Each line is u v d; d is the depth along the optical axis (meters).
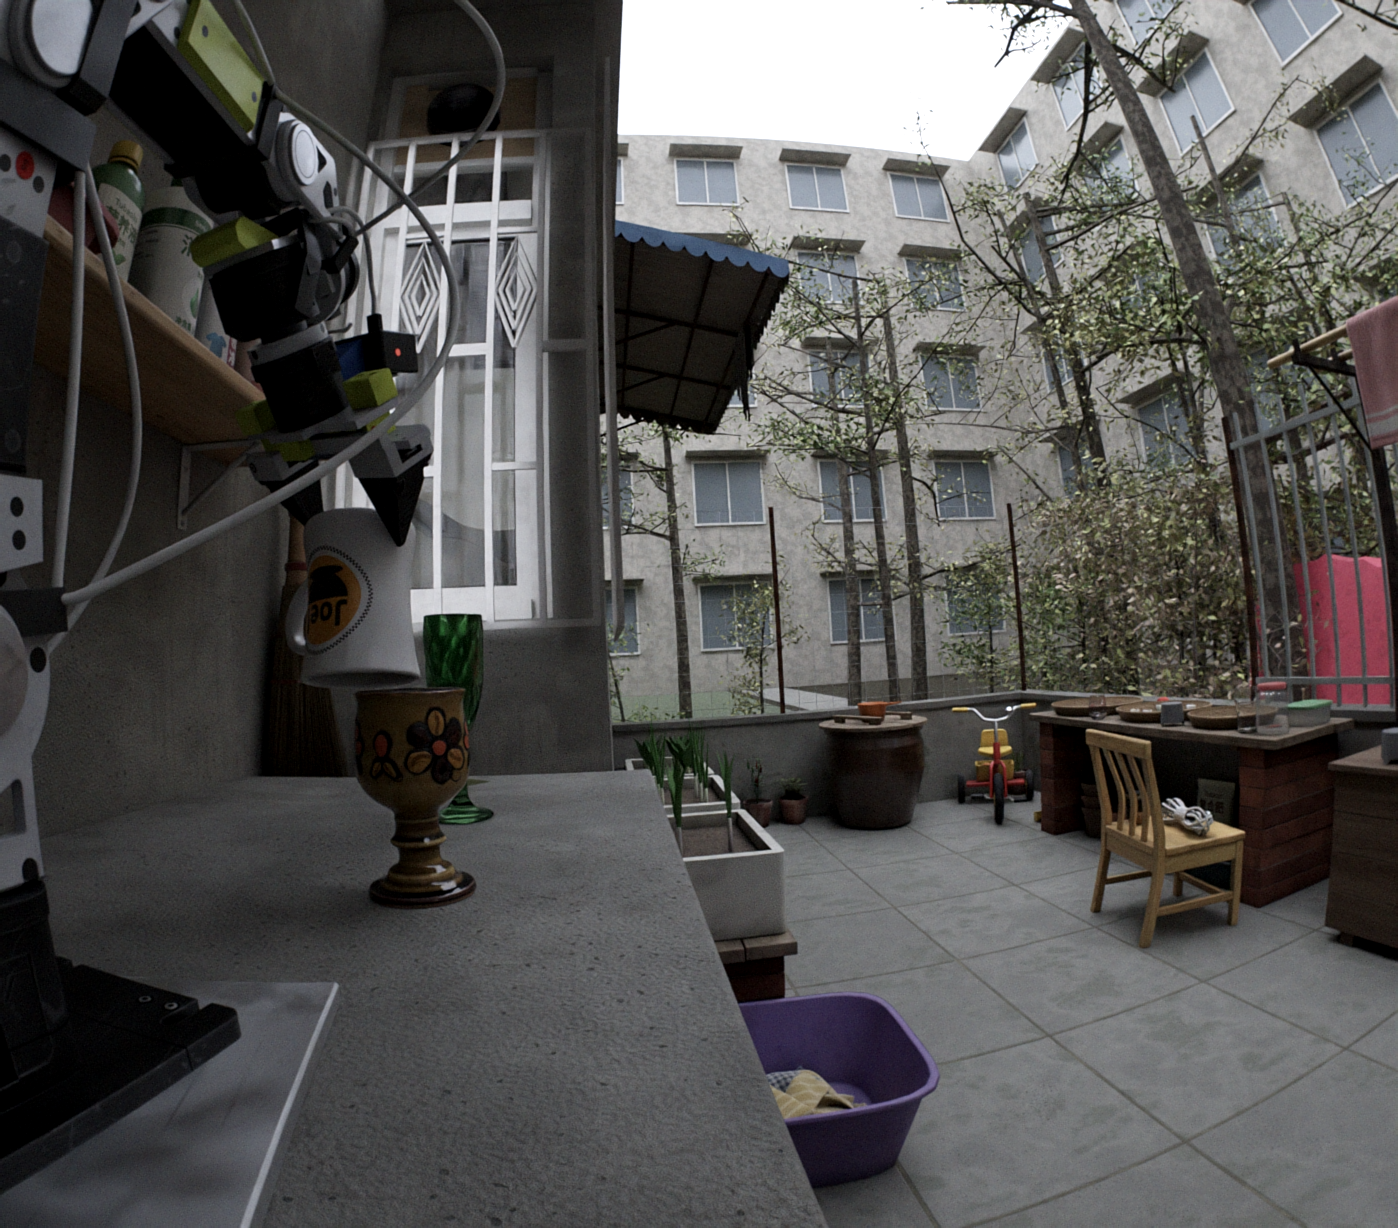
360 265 1.397
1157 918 1.865
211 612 0.866
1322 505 1.977
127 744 0.652
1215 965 1.475
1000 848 2.886
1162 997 1.402
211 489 0.800
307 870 0.488
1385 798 1.269
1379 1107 0.696
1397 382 1.302
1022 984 1.642
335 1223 0.140
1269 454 3.748
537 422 1.359
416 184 1.960
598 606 1.334
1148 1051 1.193
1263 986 1.292
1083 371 7.007
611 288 1.489
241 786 0.830
